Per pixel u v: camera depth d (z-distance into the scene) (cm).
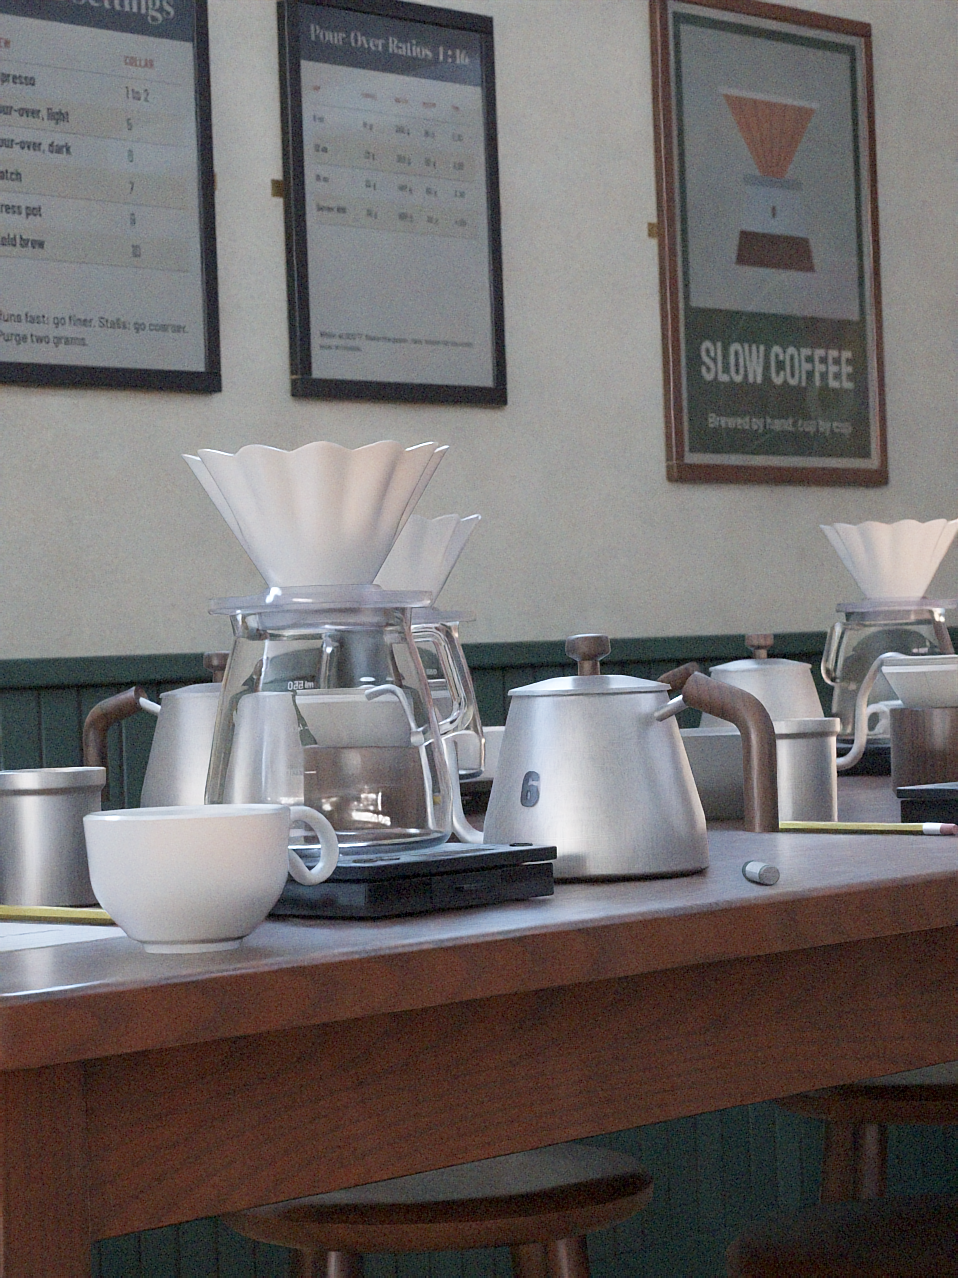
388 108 439.5
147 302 406.1
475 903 159.2
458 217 449.3
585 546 469.5
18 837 169.2
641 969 153.8
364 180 435.7
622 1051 160.4
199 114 412.9
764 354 500.1
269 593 422.3
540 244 464.1
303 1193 143.9
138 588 405.5
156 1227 137.6
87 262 399.0
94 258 399.9
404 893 155.4
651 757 175.7
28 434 393.1
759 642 285.0
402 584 248.3
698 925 157.1
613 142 476.9
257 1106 142.0
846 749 296.6
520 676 456.3
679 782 176.7
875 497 523.1
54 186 395.5
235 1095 141.1
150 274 406.7
